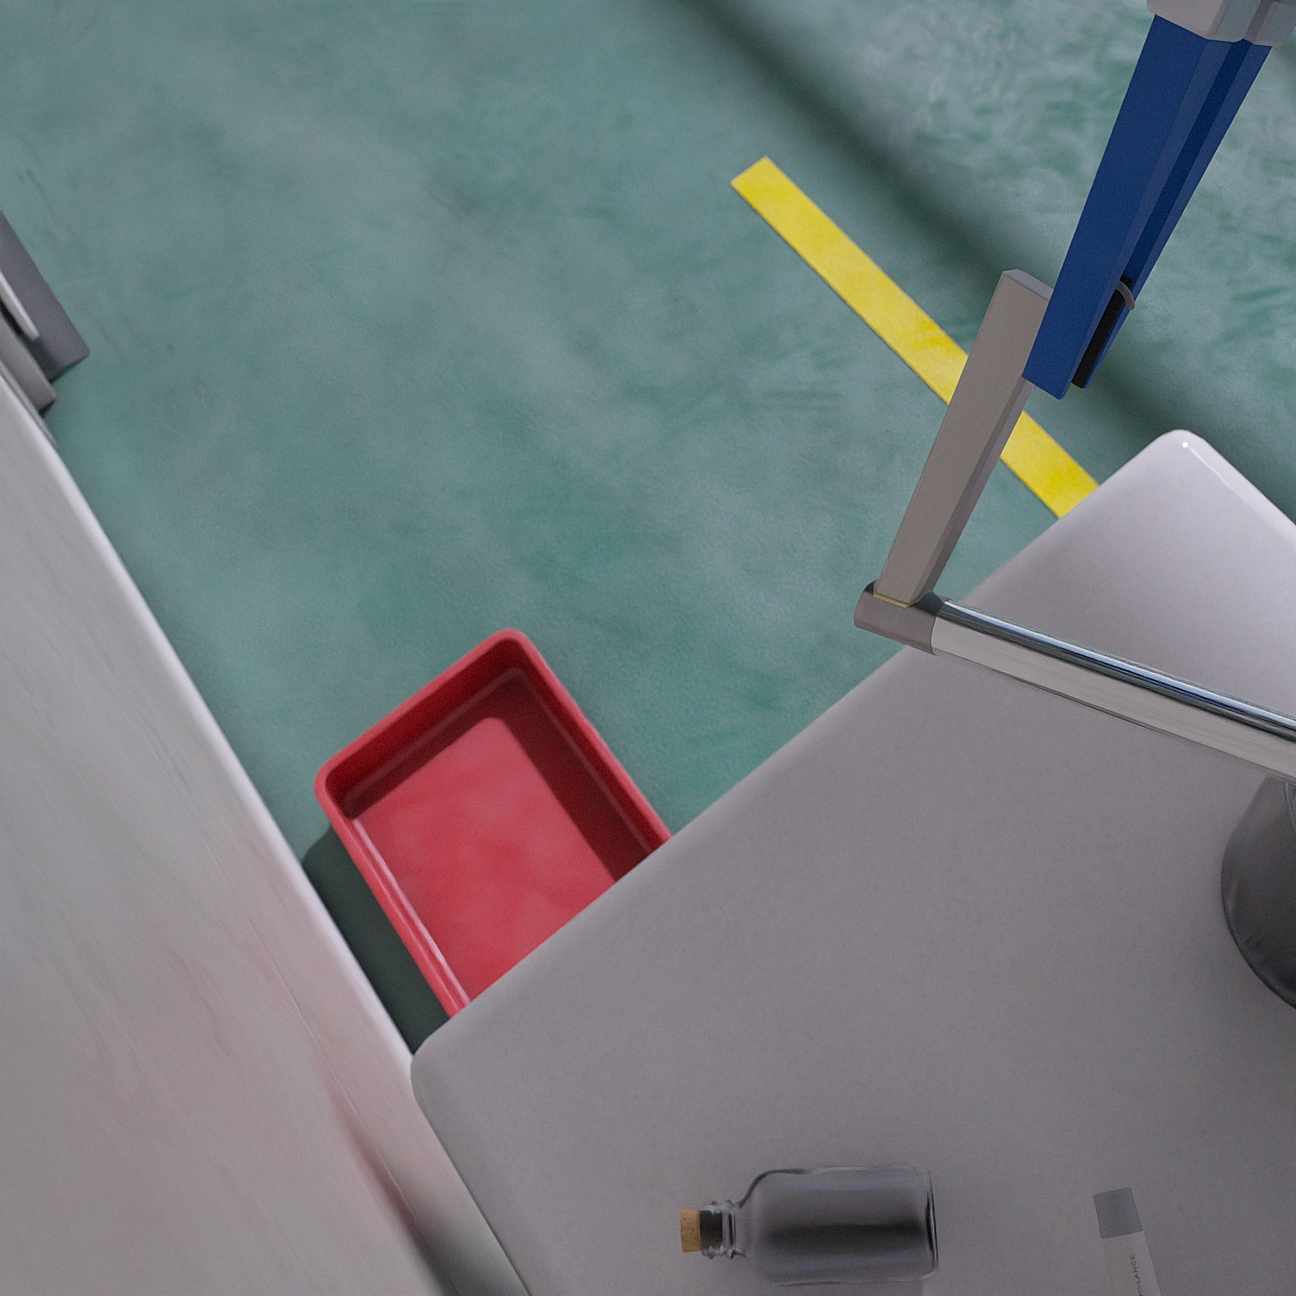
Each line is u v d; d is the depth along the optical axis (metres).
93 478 1.607
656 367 1.580
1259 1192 0.612
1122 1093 0.635
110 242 1.751
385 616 1.491
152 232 1.750
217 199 1.759
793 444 1.519
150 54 1.879
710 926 0.687
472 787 1.397
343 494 1.559
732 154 1.694
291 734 1.447
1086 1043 0.645
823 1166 0.637
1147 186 0.399
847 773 0.710
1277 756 0.424
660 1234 0.633
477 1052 0.675
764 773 0.718
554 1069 0.668
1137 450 1.468
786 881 0.691
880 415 1.521
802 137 1.692
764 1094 0.652
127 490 1.595
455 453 1.564
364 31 1.850
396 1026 1.313
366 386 1.616
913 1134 0.638
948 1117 0.639
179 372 1.655
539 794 1.386
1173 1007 0.647
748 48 1.760
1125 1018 0.647
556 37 1.806
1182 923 0.662
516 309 1.636
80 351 1.683
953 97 1.690
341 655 1.478
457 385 1.602
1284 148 1.604
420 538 1.525
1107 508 0.754
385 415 1.596
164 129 1.819
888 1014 0.660
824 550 1.463
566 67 1.783
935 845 0.690
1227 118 0.427
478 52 1.811
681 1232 0.606
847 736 0.718
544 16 1.824
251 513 1.563
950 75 1.705
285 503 1.563
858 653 1.412
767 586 1.454
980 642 0.473
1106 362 1.516
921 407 1.520
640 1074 0.662
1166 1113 0.629
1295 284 1.529
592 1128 0.655
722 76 1.746
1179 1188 0.616
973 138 1.661
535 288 1.645
